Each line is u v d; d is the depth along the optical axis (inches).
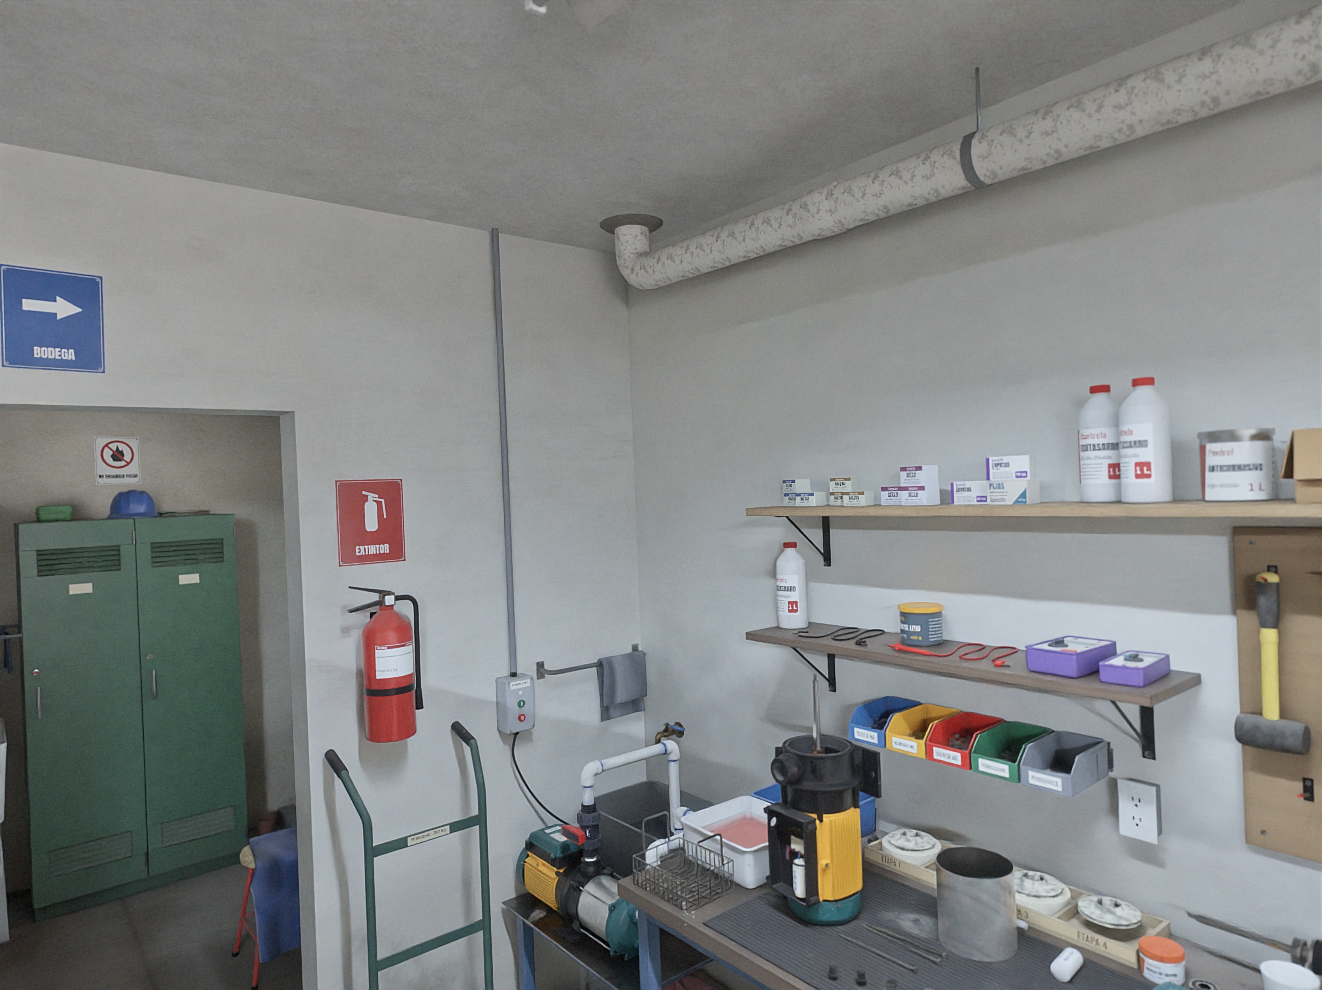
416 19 59.24
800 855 70.73
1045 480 74.16
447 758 102.29
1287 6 59.73
